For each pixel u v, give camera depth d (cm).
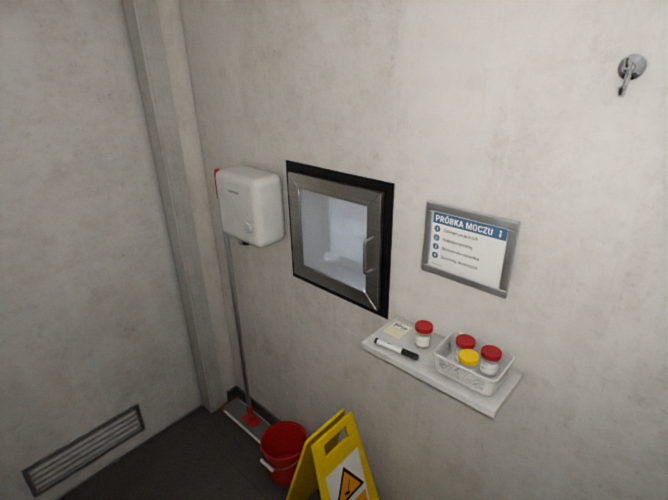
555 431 109.9
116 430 200.1
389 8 102.5
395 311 134.8
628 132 78.7
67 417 179.6
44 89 142.1
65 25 141.4
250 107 150.2
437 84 100.6
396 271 128.9
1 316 151.3
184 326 210.9
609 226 85.9
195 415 228.2
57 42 141.1
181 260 189.9
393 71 107.3
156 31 154.4
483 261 107.0
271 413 219.6
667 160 76.2
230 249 179.3
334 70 119.8
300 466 148.6
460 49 94.3
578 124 83.7
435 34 97.0
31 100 140.3
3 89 134.3
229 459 203.2
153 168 176.9
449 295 118.4
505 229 100.3
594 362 97.1
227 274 202.8
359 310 146.4
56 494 185.8
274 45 132.4
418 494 158.0
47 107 144.0
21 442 168.6
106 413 192.6
